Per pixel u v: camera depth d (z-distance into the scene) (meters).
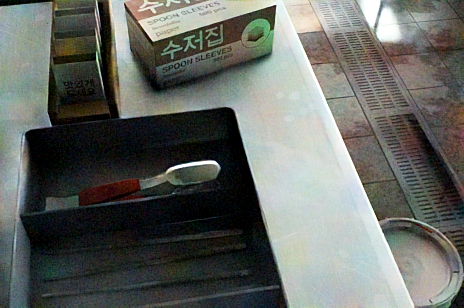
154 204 0.651
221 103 0.833
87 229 0.663
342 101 2.095
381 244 0.672
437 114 2.055
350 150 1.932
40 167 0.741
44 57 0.900
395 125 2.016
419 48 2.314
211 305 0.573
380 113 2.056
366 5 2.517
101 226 0.664
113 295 0.620
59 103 0.764
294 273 0.645
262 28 0.866
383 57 2.274
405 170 1.961
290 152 0.769
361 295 0.627
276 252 0.663
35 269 0.640
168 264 0.646
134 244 0.659
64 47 0.750
